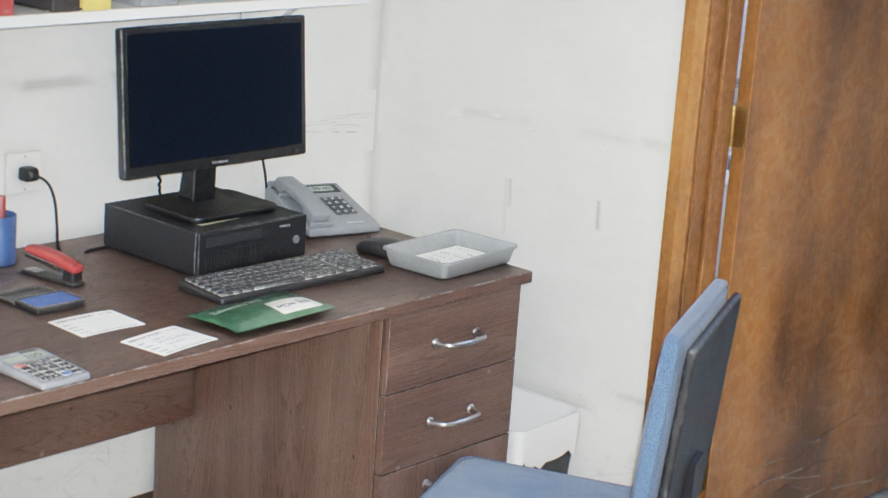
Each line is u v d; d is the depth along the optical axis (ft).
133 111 11.852
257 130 12.692
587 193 13.578
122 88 11.770
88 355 10.407
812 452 14.779
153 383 13.003
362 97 14.759
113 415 12.786
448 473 11.586
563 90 13.589
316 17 14.175
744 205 13.245
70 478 13.321
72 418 12.513
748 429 13.978
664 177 13.097
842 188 14.197
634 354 13.503
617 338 13.587
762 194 13.386
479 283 12.423
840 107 13.908
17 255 12.318
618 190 13.385
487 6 13.958
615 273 13.512
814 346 14.424
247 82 12.560
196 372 13.281
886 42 14.189
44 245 12.607
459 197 14.428
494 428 13.005
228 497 13.243
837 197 14.172
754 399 13.944
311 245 13.092
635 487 10.018
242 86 12.531
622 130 13.283
